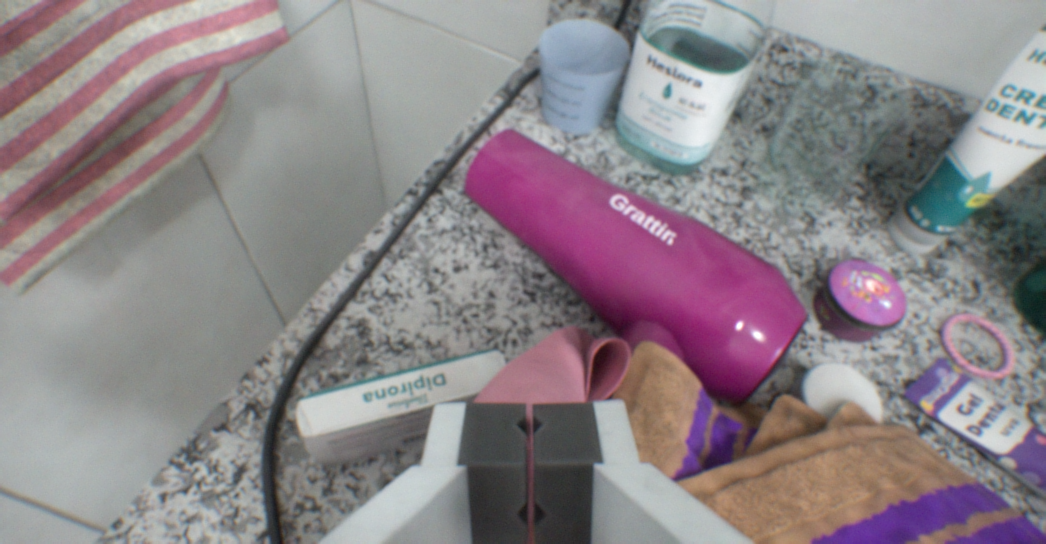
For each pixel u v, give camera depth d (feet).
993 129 1.158
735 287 0.996
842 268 1.249
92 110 1.166
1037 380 1.242
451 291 1.274
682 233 1.054
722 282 1.001
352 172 2.699
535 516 0.291
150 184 1.469
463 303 1.259
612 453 0.277
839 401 1.079
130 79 1.227
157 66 1.272
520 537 0.288
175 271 1.987
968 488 0.923
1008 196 1.448
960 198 1.259
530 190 1.160
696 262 1.021
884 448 0.959
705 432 0.992
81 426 1.912
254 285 2.411
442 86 2.263
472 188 1.234
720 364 0.992
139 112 1.354
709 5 1.388
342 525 0.236
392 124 2.586
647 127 1.413
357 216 2.911
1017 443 1.096
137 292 1.879
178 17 1.240
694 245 1.039
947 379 1.215
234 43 1.351
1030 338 1.299
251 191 2.154
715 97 1.278
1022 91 1.102
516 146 1.206
